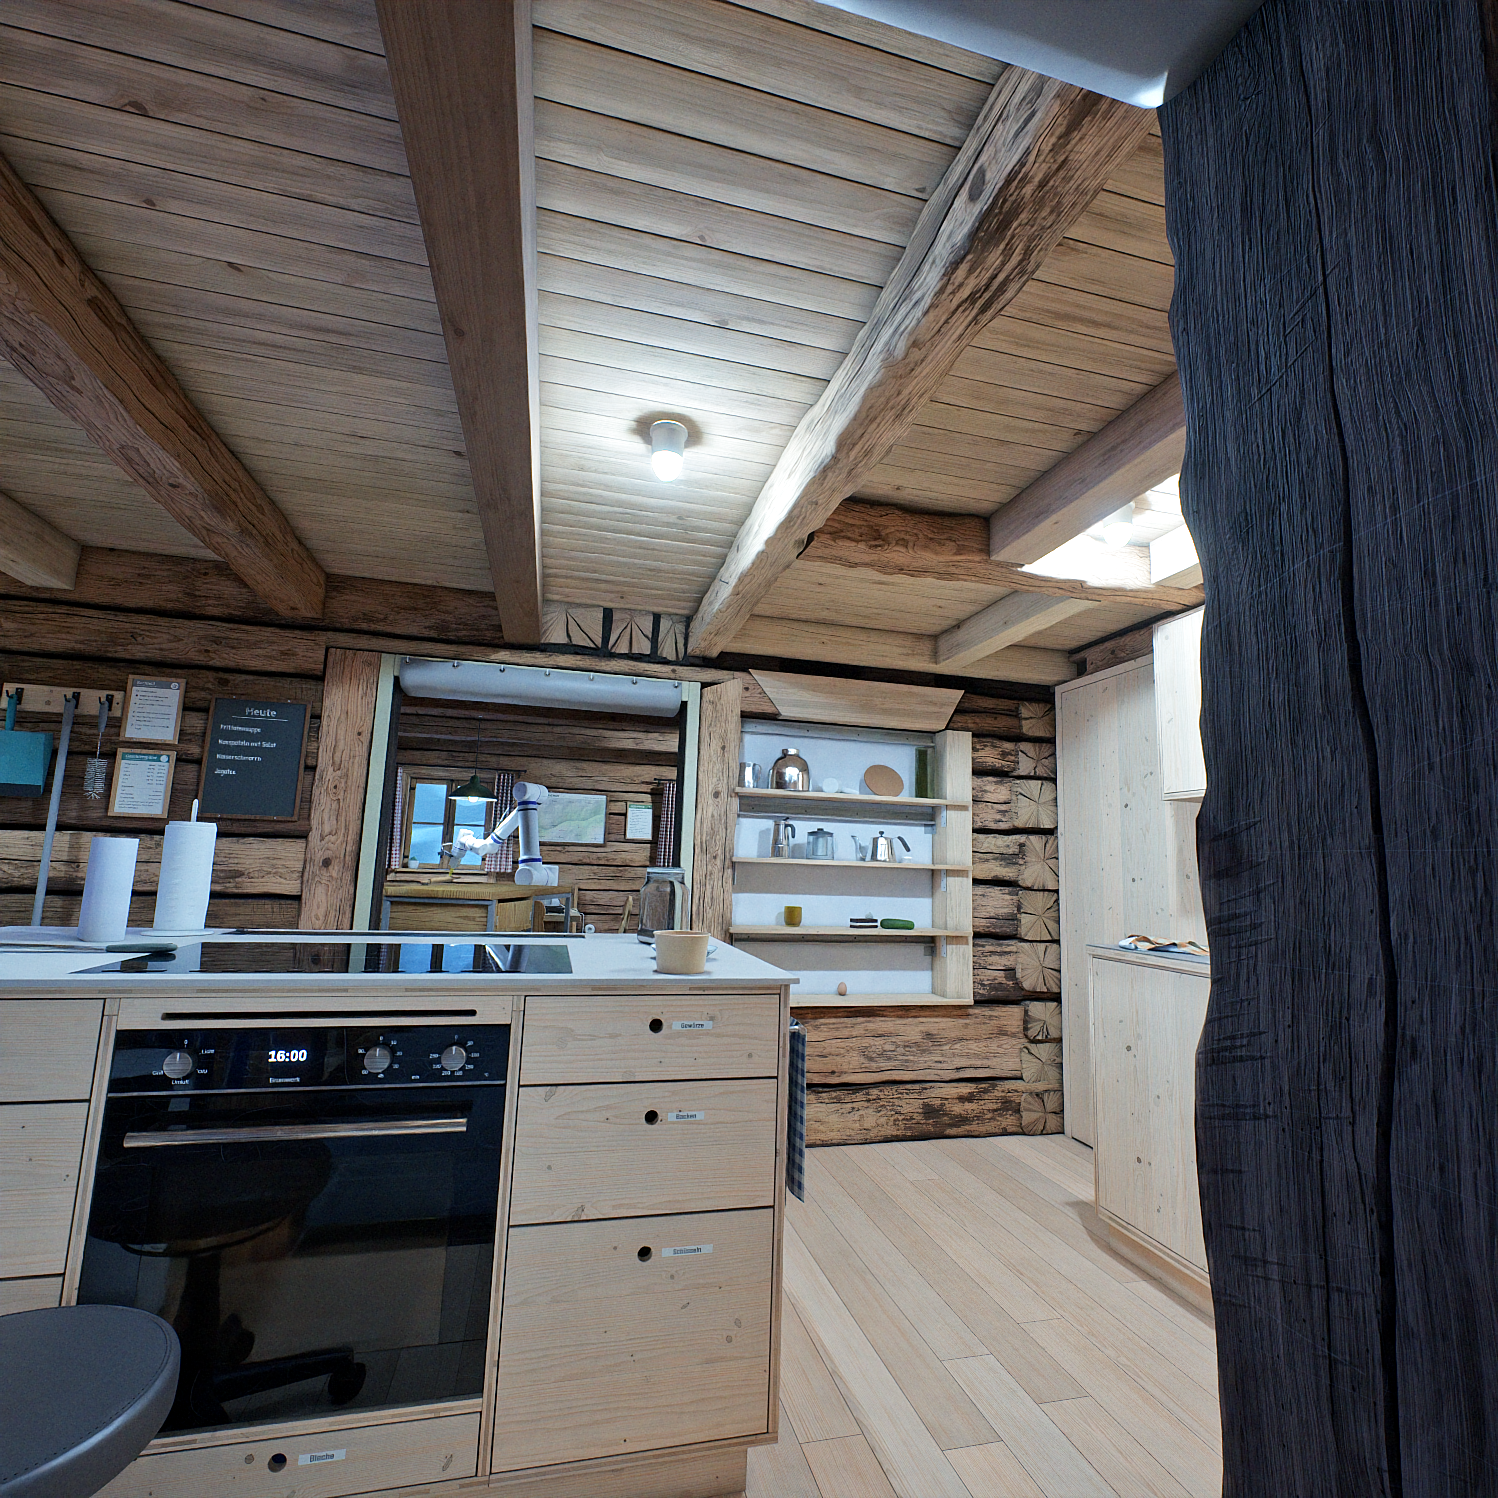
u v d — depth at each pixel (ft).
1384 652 1.249
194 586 9.472
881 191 4.066
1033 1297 6.929
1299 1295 1.283
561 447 6.689
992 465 6.747
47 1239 3.874
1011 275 3.872
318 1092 4.252
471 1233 4.347
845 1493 4.675
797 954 11.232
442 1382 4.220
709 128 3.754
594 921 22.155
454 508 7.926
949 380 5.608
